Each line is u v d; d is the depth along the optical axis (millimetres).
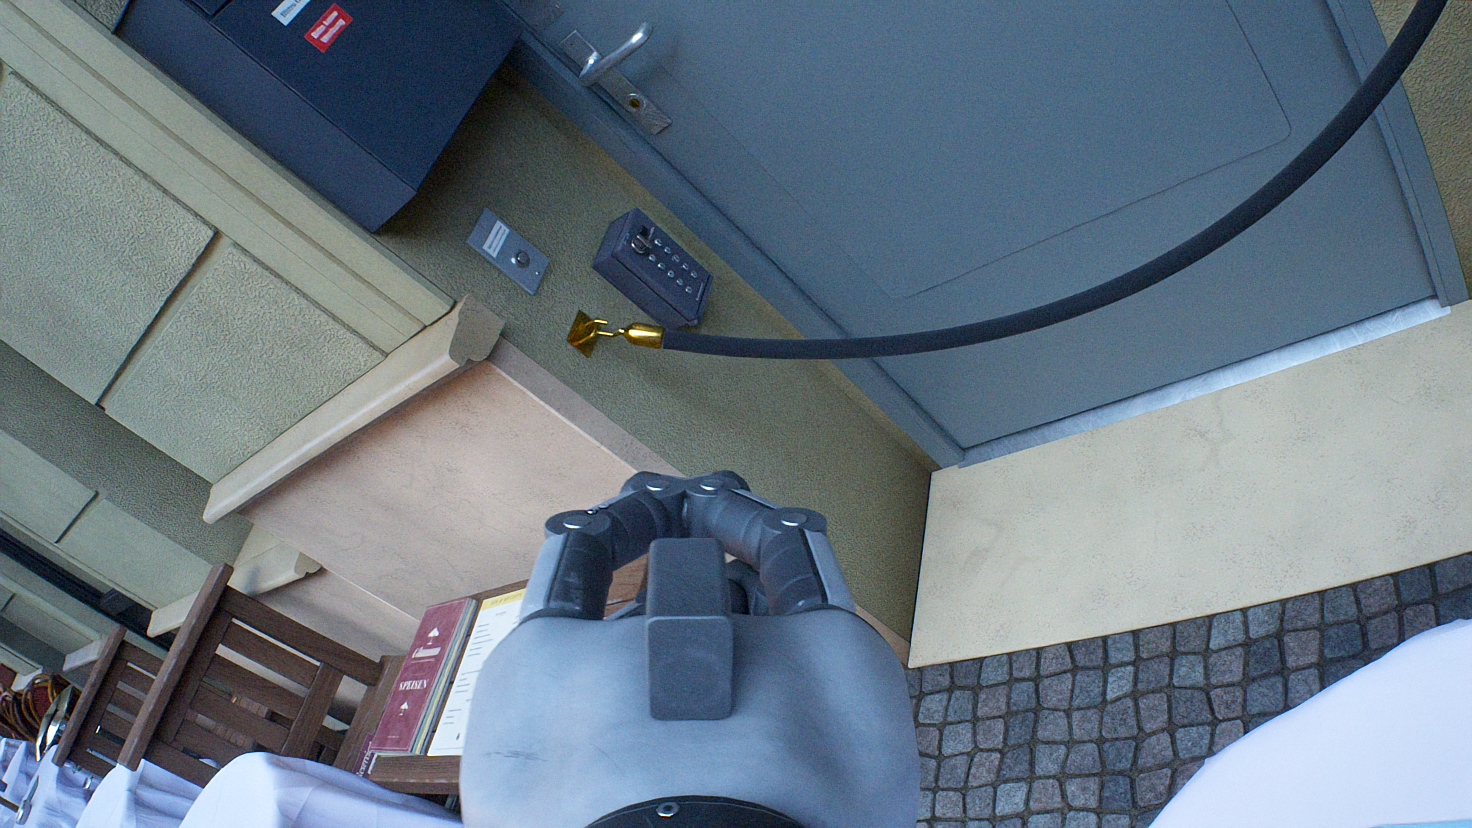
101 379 1592
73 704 3122
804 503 1626
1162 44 1130
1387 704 467
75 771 2760
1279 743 506
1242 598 1318
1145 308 1501
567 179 1433
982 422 1829
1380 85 829
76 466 2053
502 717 181
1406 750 447
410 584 1921
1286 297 1404
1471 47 953
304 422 1506
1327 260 1324
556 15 1307
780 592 225
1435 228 1187
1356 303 1371
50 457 2009
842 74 1290
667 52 1321
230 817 1568
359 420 1336
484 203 1302
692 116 1407
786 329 1705
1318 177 1216
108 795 2307
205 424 1628
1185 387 1605
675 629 158
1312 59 1080
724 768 157
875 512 1772
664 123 1421
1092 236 1414
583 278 1400
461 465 1469
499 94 1378
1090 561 1558
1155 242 1391
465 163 1296
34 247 1299
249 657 2035
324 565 1958
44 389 2035
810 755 166
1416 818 421
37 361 1603
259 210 1134
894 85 1285
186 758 1872
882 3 1188
